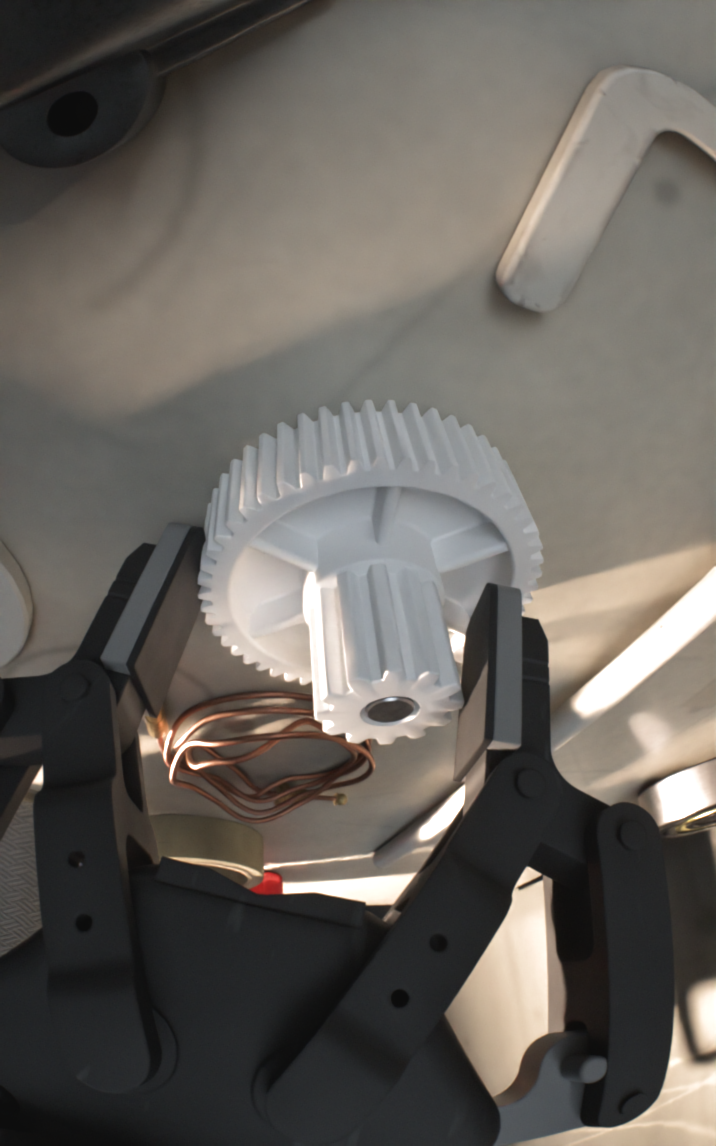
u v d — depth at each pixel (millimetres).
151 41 51
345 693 108
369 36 64
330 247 93
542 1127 60
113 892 70
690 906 365
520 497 122
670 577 171
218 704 206
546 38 61
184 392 113
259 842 317
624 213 89
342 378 113
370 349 109
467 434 121
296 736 194
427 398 118
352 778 268
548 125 77
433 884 75
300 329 105
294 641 158
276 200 86
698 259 95
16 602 146
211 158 79
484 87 72
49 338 100
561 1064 68
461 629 149
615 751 277
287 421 120
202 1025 65
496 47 65
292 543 126
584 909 95
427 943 70
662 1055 62
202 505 136
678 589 177
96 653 103
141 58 54
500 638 108
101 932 67
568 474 137
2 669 181
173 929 73
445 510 128
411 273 98
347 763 238
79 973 62
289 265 95
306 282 98
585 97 69
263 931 74
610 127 71
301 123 76
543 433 127
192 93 70
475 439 119
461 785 289
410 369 113
